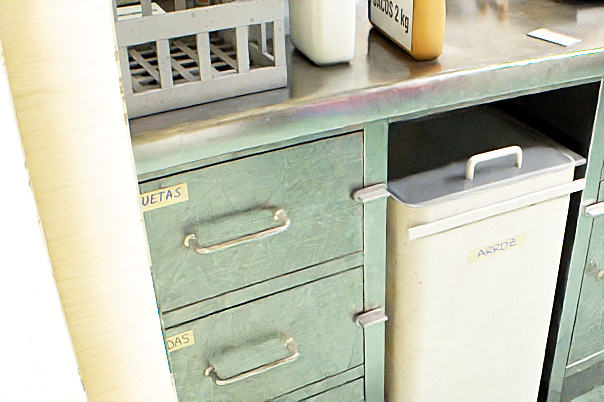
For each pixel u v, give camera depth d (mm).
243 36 976
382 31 1236
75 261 417
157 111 961
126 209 419
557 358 1750
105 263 429
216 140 974
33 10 335
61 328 419
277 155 1068
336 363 1353
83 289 428
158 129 928
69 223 403
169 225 1026
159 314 468
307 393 1349
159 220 1013
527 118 1554
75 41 355
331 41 1097
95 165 395
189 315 1121
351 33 1106
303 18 1097
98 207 409
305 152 1092
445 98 1154
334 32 1091
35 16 337
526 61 1211
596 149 1454
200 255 1080
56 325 417
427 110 1179
